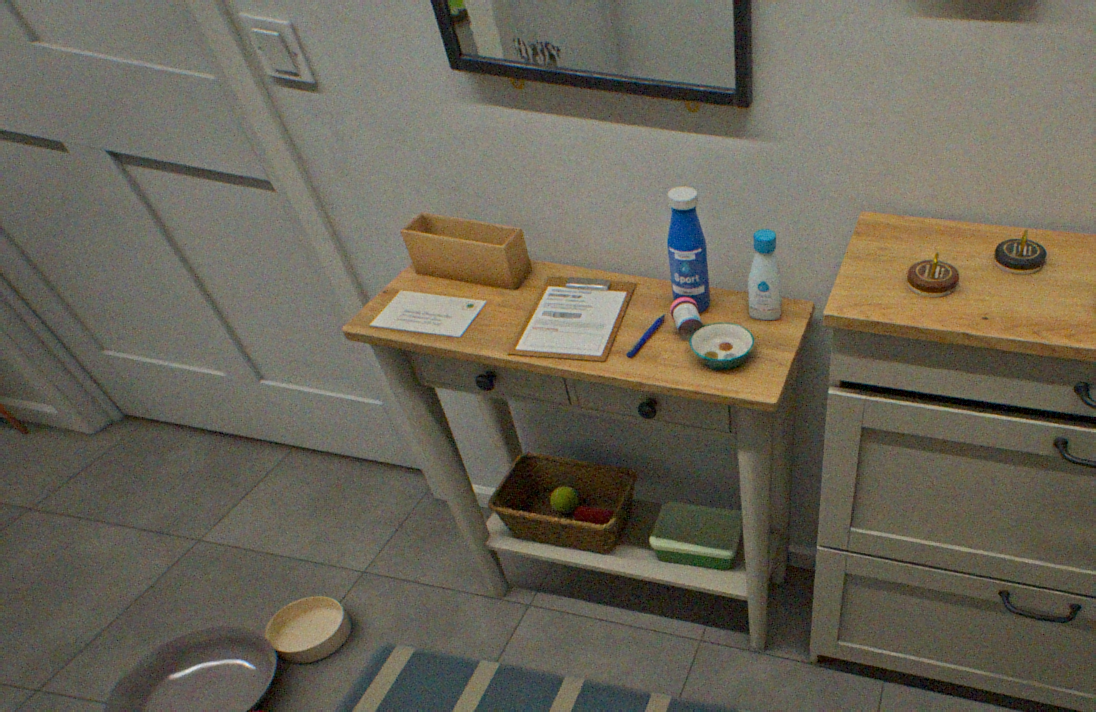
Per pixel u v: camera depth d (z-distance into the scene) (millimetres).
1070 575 1445
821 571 1609
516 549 1876
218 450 2386
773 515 1865
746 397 1309
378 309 1464
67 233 2003
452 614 1997
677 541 1805
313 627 1963
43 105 1739
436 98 1418
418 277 1536
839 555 1558
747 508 1547
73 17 1596
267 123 1521
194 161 1739
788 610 2007
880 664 1804
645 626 1973
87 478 2305
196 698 1834
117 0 1548
